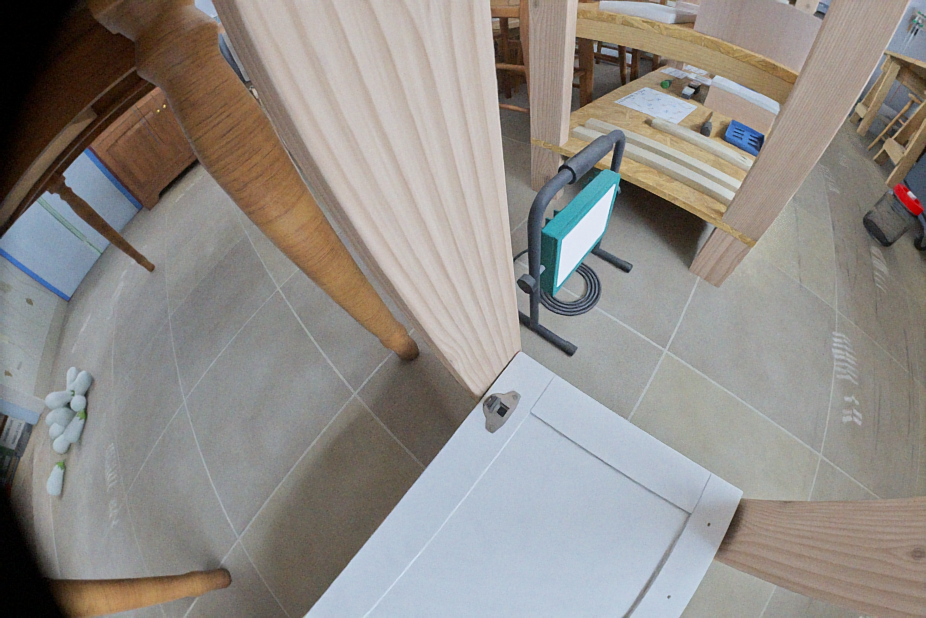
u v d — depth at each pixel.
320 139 0.067
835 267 0.665
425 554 0.255
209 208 0.941
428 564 0.249
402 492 0.432
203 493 0.380
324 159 0.072
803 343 0.544
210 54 0.091
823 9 1.200
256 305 0.633
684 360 0.541
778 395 0.490
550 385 0.348
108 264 0.879
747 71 0.301
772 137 0.327
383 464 0.455
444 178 0.121
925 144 0.712
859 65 0.165
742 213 0.459
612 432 0.318
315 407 0.502
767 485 0.405
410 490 0.287
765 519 0.224
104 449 0.361
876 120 1.574
